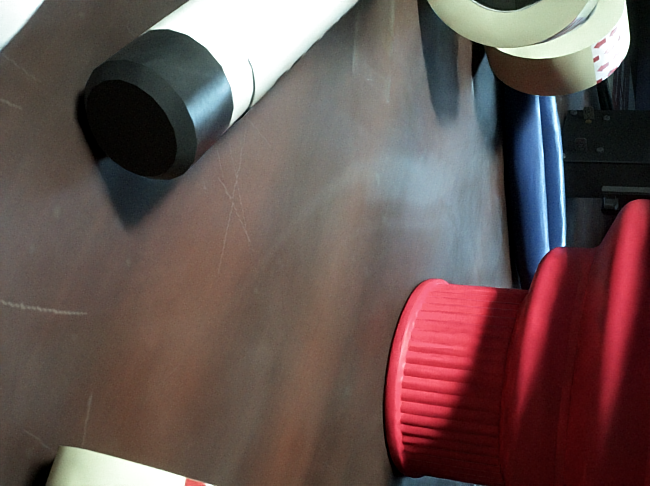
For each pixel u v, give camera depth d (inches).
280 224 6.09
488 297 8.45
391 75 7.98
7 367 3.69
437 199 9.47
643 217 7.14
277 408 6.18
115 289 4.41
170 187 4.83
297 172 6.29
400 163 8.31
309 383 6.66
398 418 8.16
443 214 9.71
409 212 8.62
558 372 6.93
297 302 6.40
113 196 4.36
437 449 8.13
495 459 7.83
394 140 8.13
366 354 7.74
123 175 4.43
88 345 4.23
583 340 6.76
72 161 4.05
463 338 8.04
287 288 6.24
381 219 7.91
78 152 4.09
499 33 8.20
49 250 3.93
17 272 3.74
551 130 13.44
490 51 10.43
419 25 8.67
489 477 8.05
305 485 6.69
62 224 4.01
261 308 5.89
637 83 37.68
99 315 4.30
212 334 5.32
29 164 3.77
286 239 6.19
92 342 4.25
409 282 8.73
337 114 6.89
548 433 6.89
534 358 7.08
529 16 8.00
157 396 4.80
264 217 5.87
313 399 6.75
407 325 8.33
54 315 3.98
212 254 5.28
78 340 4.15
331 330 7.00
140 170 4.09
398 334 8.30
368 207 7.60
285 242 6.18
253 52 4.28
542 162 12.26
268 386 6.04
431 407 7.99
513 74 10.33
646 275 6.48
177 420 5.00
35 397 3.87
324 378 6.92
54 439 4.00
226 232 5.42
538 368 7.03
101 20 4.17
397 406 8.13
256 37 4.31
